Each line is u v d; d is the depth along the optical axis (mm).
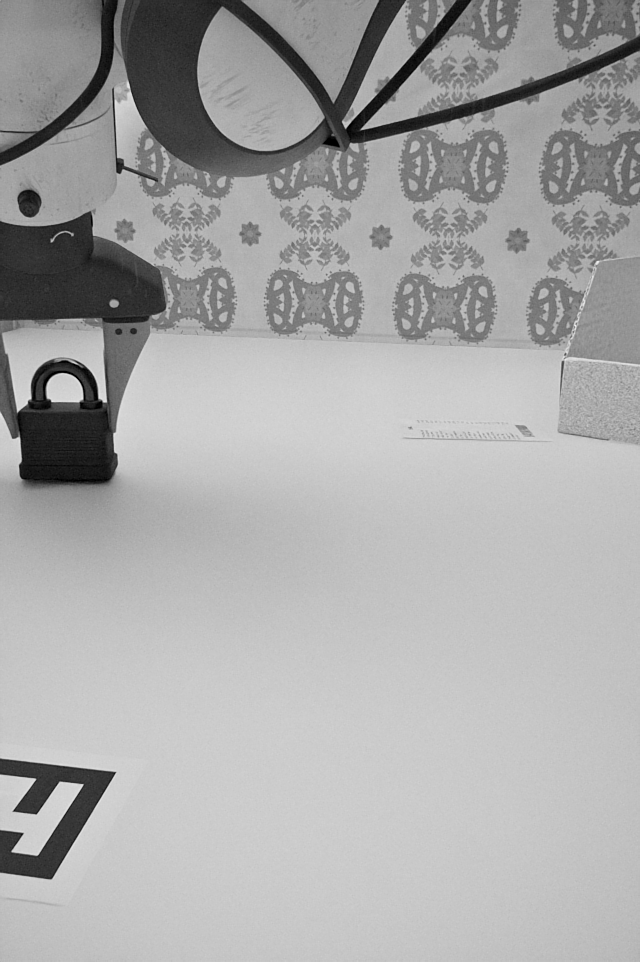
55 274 491
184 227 1227
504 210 1155
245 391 890
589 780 291
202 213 1217
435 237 1178
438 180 1157
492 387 935
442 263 1187
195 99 342
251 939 226
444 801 280
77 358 1059
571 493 588
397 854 256
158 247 1241
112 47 379
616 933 230
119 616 400
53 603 412
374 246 1194
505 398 882
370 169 1166
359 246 1197
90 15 395
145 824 267
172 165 1205
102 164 445
